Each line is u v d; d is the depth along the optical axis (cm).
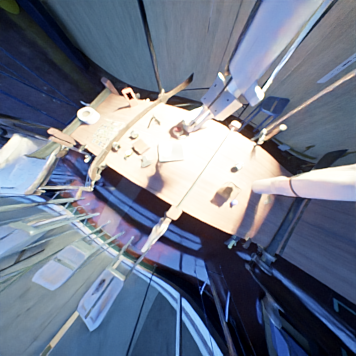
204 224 147.8
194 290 125.1
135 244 145.6
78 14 163.0
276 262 131.4
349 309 126.8
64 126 186.3
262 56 11.8
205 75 116.8
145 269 122.7
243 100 123.1
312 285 128.5
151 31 119.2
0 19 213.5
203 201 48.5
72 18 173.4
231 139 52.2
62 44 189.7
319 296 127.5
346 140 119.4
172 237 146.4
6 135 138.1
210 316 116.7
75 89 199.4
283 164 155.2
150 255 142.0
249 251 135.7
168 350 125.0
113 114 58.5
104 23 146.6
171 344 125.2
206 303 122.2
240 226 46.1
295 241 42.9
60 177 167.6
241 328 124.4
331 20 80.7
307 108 104.1
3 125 68.5
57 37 185.3
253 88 13.9
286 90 98.8
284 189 26.3
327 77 90.9
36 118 189.4
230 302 126.6
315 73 90.6
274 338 121.6
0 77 200.1
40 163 73.1
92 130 57.4
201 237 145.0
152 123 55.1
